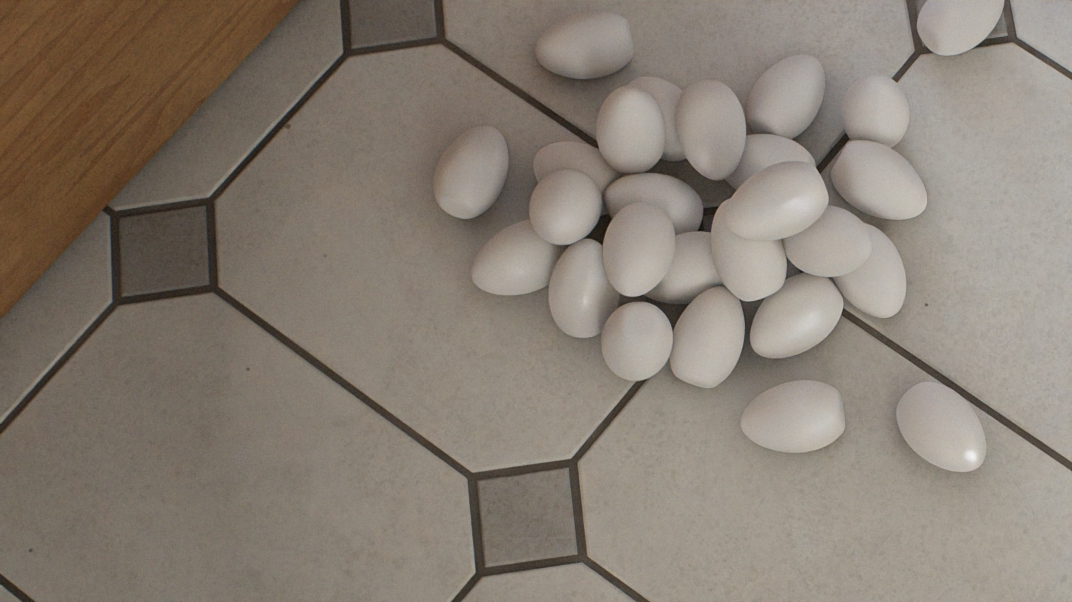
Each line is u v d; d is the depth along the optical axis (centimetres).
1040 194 176.1
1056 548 166.4
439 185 172.1
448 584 165.3
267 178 176.4
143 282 173.4
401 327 172.2
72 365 171.1
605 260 166.2
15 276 170.0
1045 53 180.4
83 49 162.3
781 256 167.5
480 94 179.0
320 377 170.8
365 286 173.3
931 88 179.2
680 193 171.4
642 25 181.1
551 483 168.0
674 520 167.1
